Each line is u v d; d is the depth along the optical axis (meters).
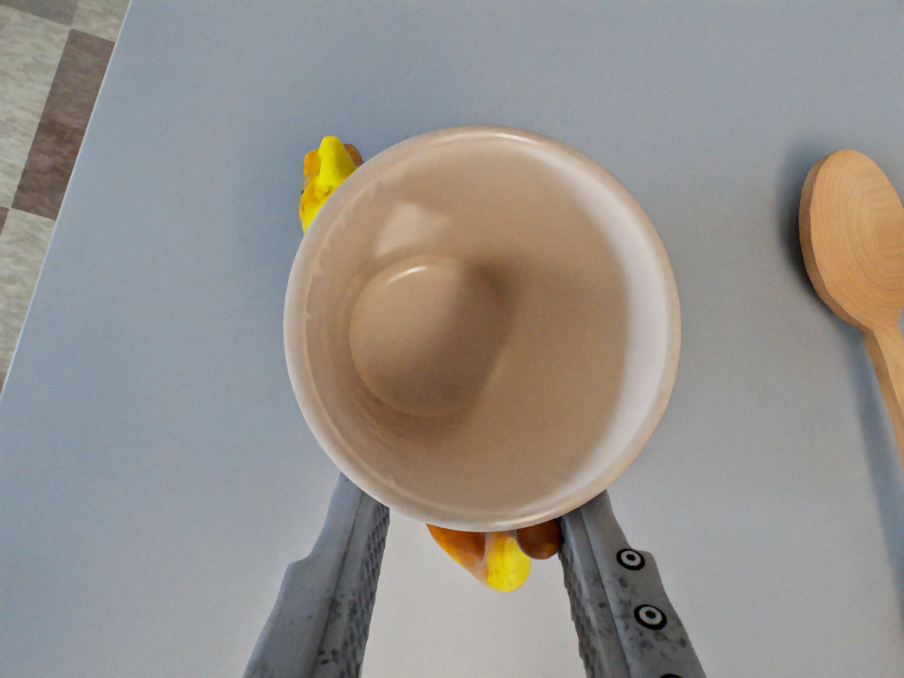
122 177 0.197
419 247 0.192
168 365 0.198
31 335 0.191
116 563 0.195
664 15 0.231
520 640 0.218
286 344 0.104
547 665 0.220
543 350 0.178
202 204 0.201
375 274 0.199
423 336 0.208
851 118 0.246
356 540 0.113
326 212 0.105
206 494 0.200
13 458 0.190
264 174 0.205
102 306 0.195
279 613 0.096
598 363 0.143
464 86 0.217
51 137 0.863
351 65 0.210
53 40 0.865
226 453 0.201
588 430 0.132
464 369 0.210
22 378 0.191
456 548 0.171
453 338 0.210
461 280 0.211
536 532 0.115
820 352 0.241
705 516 0.232
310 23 0.208
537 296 0.178
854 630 0.243
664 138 0.231
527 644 0.218
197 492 0.199
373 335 0.205
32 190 0.858
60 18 0.867
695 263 0.232
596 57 0.226
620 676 0.081
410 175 0.119
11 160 0.854
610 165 0.227
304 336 0.106
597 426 0.130
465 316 0.211
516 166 0.122
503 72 0.220
